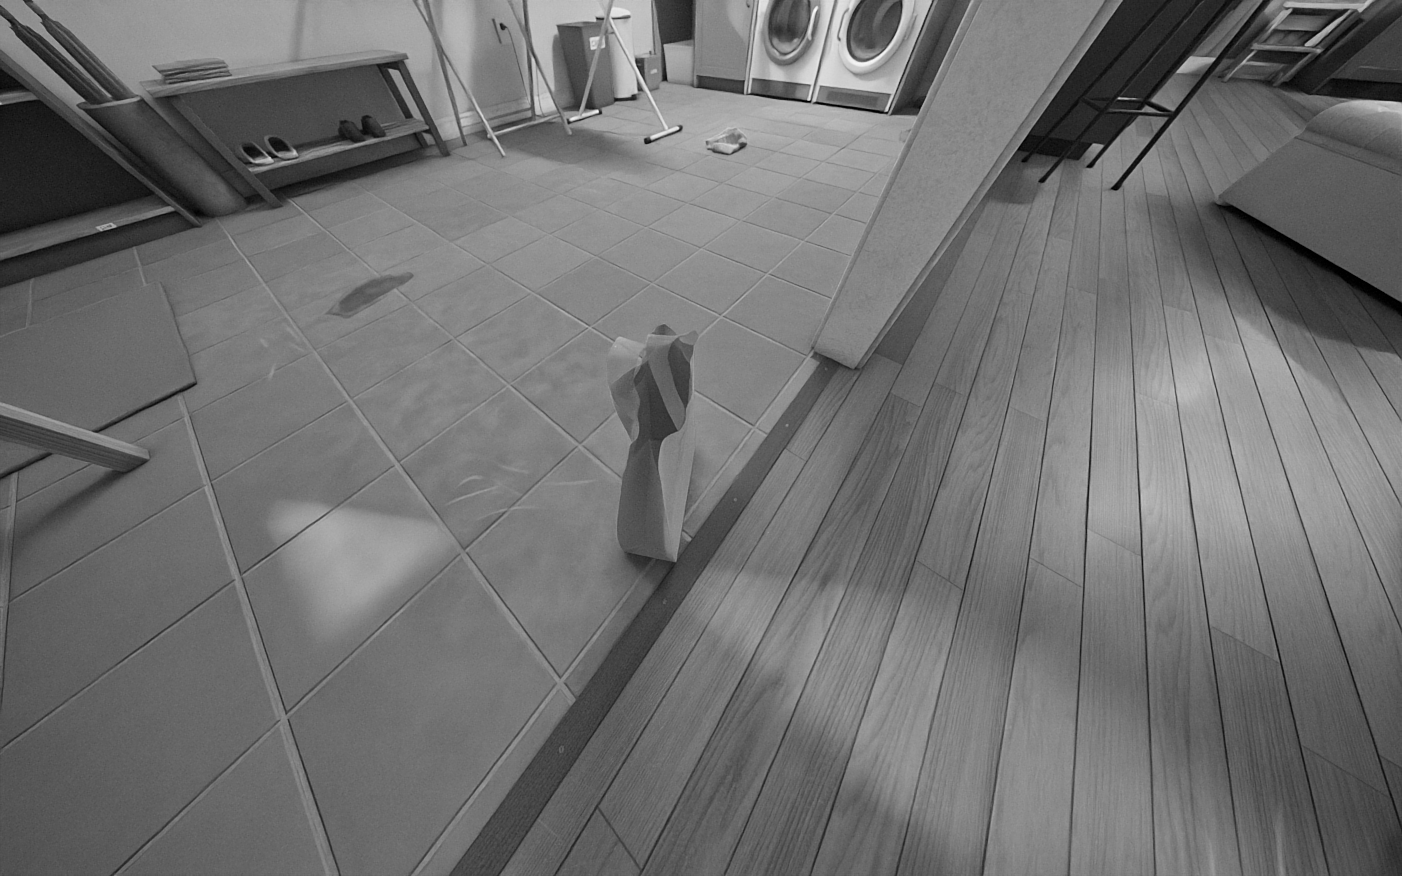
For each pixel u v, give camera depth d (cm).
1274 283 105.5
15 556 62.3
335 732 46.6
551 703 48.1
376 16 172.9
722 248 125.4
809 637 52.2
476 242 132.8
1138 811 40.8
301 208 158.1
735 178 167.5
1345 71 235.9
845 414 77.8
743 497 65.9
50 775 44.5
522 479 69.6
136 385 88.1
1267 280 106.5
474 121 227.1
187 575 59.6
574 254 125.2
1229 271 109.9
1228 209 137.0
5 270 120.6
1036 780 42.5
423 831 41.0
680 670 50.1
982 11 39.7
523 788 42.9
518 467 71.3
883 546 60.0
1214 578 55.8
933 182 52.6
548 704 48.0
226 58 146.6
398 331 100.0
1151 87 146.4
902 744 44.8
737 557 59.5
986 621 52.9
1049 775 42.8
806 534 61.6
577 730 46.1
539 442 75.0
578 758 44.6
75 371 92.1
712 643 52.0
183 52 138.5
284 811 42.2
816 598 55.3
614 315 102.2
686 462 54.3
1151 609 53.4
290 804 42.6
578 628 53.5
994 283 108.2
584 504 66.0
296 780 43.9
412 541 62.4
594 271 117.7
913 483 67.2
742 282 111.5
